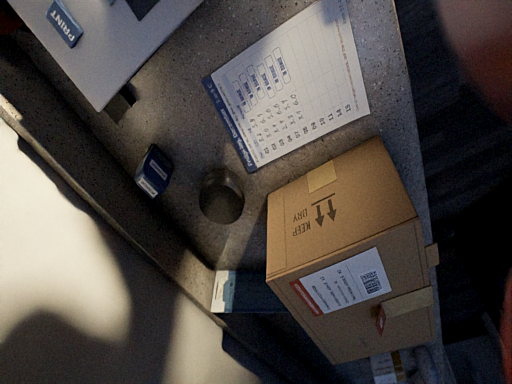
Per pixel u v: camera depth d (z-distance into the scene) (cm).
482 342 235.0
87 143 40.1
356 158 38.1
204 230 53.7
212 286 58.5
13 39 33.3
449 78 114.0
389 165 33.5
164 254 48.5
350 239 31.1
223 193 42.4
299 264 33.7
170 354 44.6
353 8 28.9
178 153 43.2
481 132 127.6
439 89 117.6
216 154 42.7
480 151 134.1
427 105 122.8
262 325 72.9
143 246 44.5
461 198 154.2
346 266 32.2
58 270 32.4
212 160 43.5
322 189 39.0
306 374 89.7
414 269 31.9
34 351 27.2
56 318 30.4
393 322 40.2
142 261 45.7
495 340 211.1
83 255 36.2
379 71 32.8
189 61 34.2
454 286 209.0
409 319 39.4
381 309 36.8
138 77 35.9
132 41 21.1
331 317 40.2
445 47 106.6
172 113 39.0
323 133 38.7
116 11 19.8
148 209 48.2
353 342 45.1
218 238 54.7
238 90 36.0
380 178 33.3
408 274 32.6
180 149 42.7
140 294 43.1
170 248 50.4
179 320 49.1
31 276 29.3
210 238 54.9
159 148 42.6
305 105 36.5
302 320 41.3
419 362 76.5
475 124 125.5
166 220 51.7
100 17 19.9
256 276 59.1
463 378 229.5
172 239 51.6
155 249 46.8
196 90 36.6
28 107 32.8
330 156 41.2
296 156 41.8
